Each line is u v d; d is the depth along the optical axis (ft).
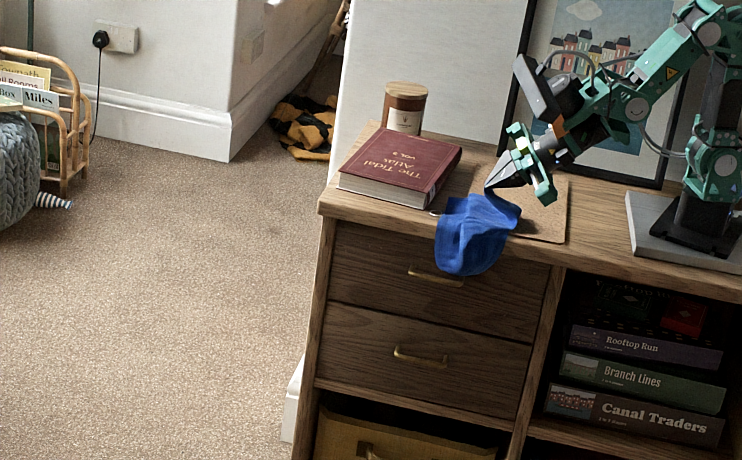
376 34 7.017
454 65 7.002
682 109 6.840
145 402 8.486
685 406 6.228
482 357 6.187
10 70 11.472
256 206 11.791
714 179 5.895
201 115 12.531
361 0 6.949
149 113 12.633
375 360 6.323
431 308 6.126
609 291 6.447
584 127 5.708
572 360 6.260
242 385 8.866
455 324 6.137
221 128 12.537
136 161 12.382
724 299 5.742
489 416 6.334
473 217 5.913
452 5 6.855
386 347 6.276
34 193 10.444
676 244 5.940
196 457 7.992
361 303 6.195
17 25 12.588
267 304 10.035
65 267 10.112
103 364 8.850
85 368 8.766
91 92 12.681
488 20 6.850
